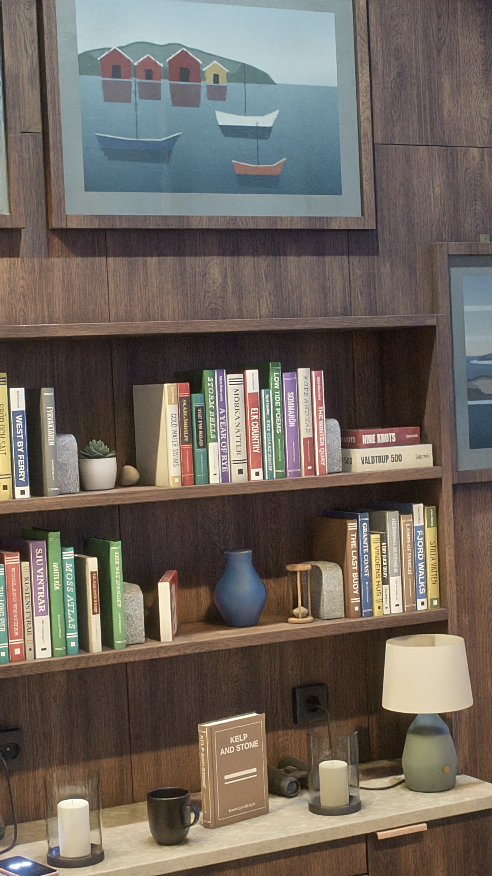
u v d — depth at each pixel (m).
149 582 3.508
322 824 3.261
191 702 3.560
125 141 3.449
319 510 3.705
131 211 3.459
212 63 3.543
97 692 3.455
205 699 3.576
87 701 3.444
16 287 3.356
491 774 3.944
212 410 3.325
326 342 3.707
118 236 3.462
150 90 3.475
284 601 3.666
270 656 3.651
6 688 3.359
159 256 3.507
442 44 3.844
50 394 3.165
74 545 3.425
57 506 3.151
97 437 3.446
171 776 3.540
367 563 3.514
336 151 3.694
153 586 3.513
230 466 3.363
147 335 3.332
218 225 3.540
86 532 3.437
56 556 3.171
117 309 3.463
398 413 3.719
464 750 3.905
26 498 3.145
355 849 3.295
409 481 3.695
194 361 3.551
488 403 3.904
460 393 3.865
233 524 3.602
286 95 3.631
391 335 3.726
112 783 3.474
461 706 3.435
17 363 3.360
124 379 3.473
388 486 3.776
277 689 3.660
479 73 3.896
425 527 3.587
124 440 3.475
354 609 3.502
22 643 3.150
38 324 3.380
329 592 3.501
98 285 3.442
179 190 3.510
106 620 3.271
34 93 3.368
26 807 3.383
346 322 3.452
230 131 3.566
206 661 3.575
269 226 3.599
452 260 3.849
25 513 3.373
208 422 3.324
